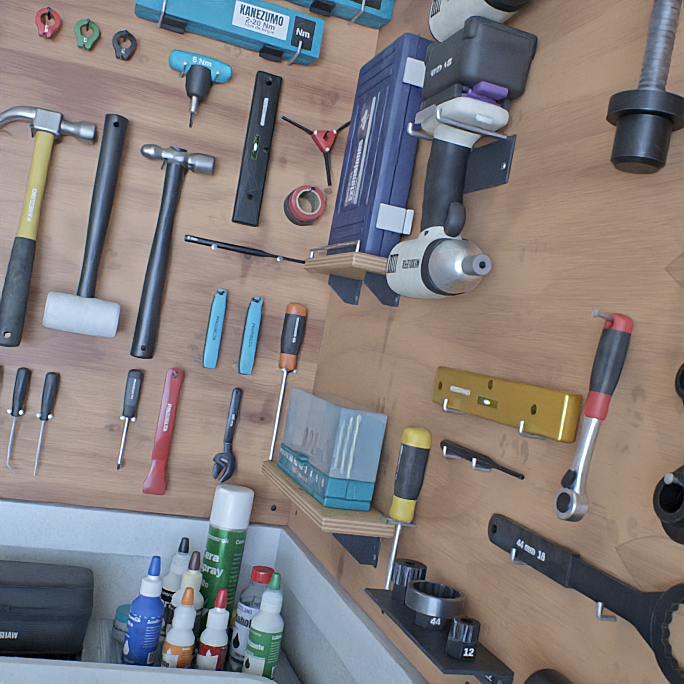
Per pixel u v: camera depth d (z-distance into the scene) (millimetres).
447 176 803
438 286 766
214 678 996
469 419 773
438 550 787
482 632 688
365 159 1032
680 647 481
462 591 731
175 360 1201
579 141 676
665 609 486
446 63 783
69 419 1160
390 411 959
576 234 657
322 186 1253
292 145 1233
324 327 1266
